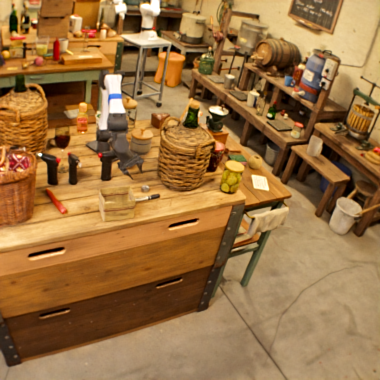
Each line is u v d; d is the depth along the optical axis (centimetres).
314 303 236.7
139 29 598.6
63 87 346.1
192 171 154.4
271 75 381.3
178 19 605.8
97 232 134.6
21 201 119.5
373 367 200.0
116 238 142.0
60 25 316.7
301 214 315.5
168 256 166.0
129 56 575.3
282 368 192.8
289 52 373.4
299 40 389.1
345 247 290.6
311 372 192.9
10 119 137.8
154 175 168.0
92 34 330.8
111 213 136.0
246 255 262.5
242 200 166.7
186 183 158.2
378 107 279.0
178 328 203.5
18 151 121.8
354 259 280.5
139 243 150.5
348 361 202.0
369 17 305.0
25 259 124.7
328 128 323.7
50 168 143.2
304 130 363.1
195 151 148.5
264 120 360.9
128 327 189.4
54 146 171.4
